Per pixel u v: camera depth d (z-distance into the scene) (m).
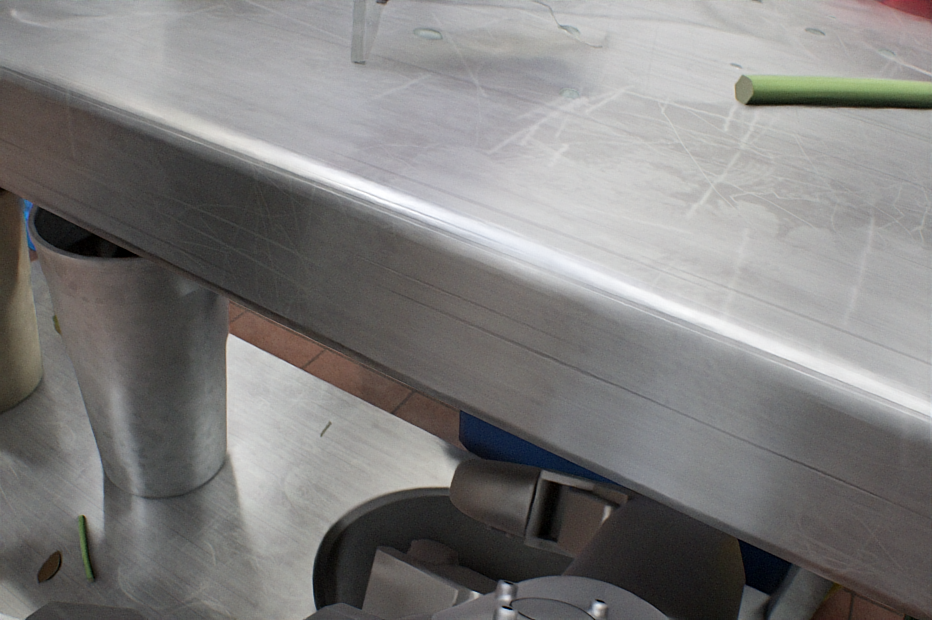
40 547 0.802
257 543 0.849
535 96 0.183
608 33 0.245
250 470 0.936
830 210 0.150
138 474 0.852
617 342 0.119
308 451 0.975
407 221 0.130
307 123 0.152
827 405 0.107
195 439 0.853
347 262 0.140
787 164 0.168
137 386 0.770
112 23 0.195
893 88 0.217
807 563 0.121
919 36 0.333
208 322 0.779
